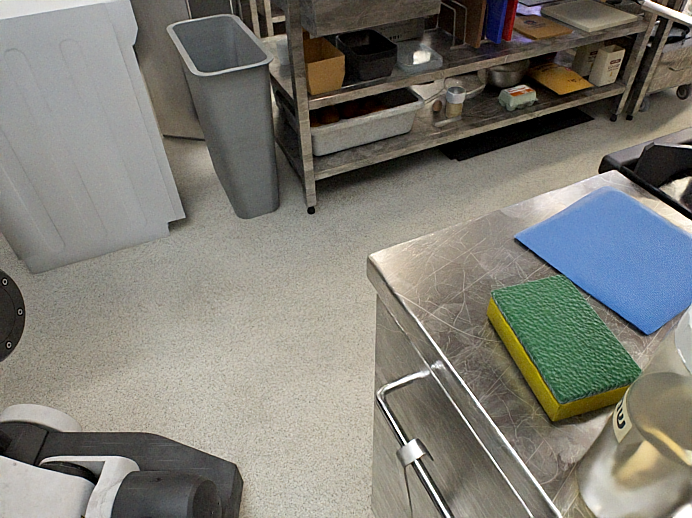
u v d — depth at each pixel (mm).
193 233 2010
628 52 2550
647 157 693
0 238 2019
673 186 738
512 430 431
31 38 1390
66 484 961
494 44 2062
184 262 1890
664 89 2578
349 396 1465
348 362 1551
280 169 2322
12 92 1455
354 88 1797
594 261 571
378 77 1847
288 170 2315
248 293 1768
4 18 1336
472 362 482
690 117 2586
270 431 1392
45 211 1729
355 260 1875
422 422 596
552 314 472
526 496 413
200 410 1444
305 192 1993
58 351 1605
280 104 2257
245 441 1373
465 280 559
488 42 2077
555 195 667
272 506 1247
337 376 1515
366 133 2035
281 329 1650
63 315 1715
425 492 675
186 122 2459
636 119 2581
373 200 2136
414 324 522
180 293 1776
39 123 1542
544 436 426
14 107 1482
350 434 1380
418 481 690
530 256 584
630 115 2548
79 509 959
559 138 2461
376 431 822
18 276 1858
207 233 2008
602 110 2656
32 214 1716
